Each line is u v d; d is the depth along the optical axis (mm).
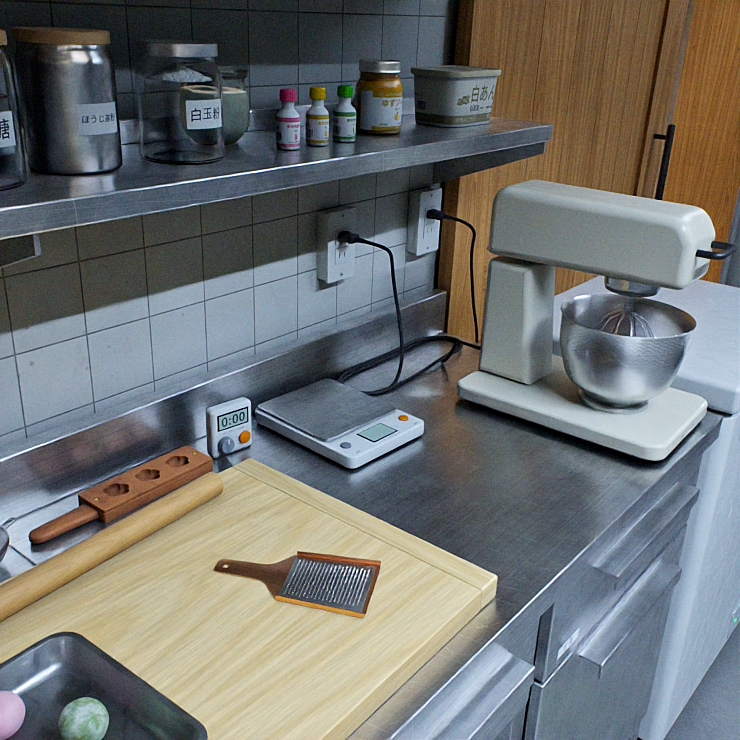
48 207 757
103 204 799
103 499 1072
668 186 3348
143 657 806
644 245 1213
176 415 1222
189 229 1193
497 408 1380
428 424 1346
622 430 1277
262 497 1073
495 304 1403
